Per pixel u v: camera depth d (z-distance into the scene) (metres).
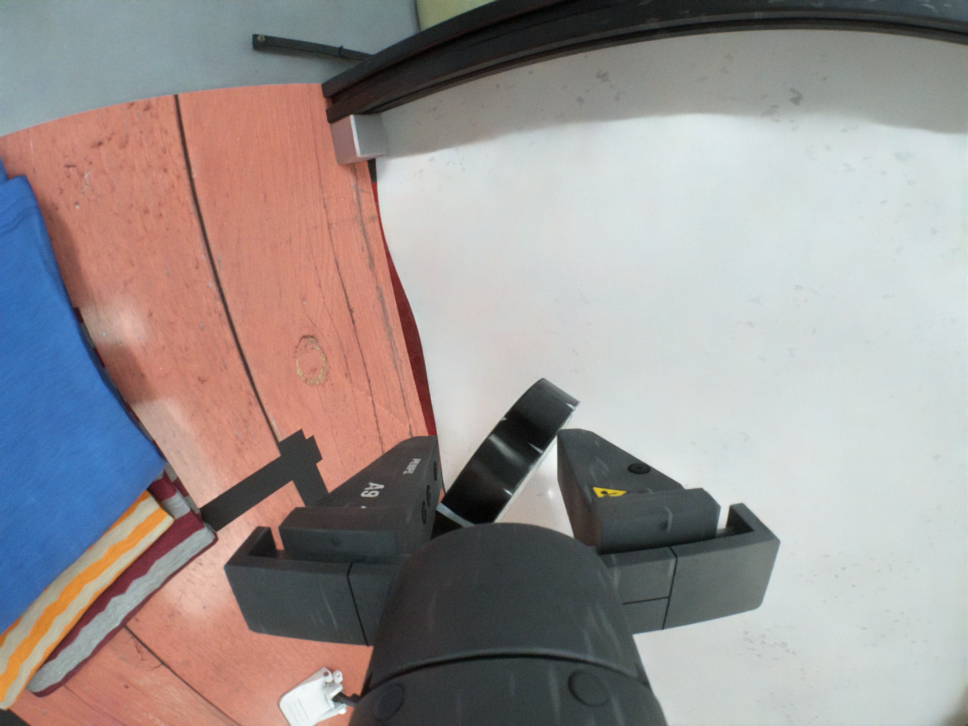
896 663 0.196
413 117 0.260
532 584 0.070
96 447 0.140
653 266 0.213
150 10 0.538
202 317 0.210
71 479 0.132
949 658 0.165
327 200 0.266
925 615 0.176
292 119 0.231
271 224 0.236
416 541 0.126
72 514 0.130
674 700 0.374
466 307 0.310
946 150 0.107
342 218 0.279
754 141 0.161
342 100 0.237
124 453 0.148
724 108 0.162
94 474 0.139
